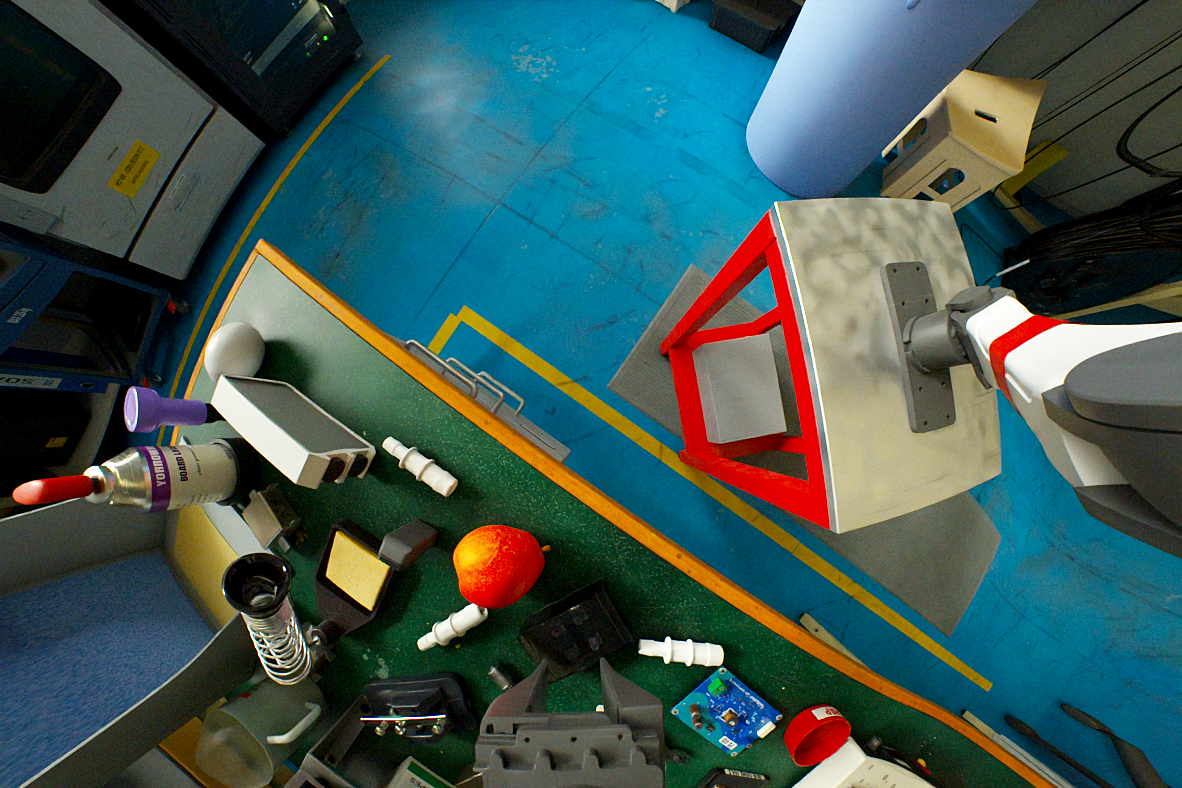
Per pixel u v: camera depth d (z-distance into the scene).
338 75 1.200
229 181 1.048
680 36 1.133
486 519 0.330
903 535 1.046
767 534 1.073
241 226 1.195
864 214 0.344
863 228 0.344
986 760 0.289
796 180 1.029
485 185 1.145
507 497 0.330
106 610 0.238
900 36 0.433
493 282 1.134
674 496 1.090
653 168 1.121
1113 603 0.973
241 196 1.203
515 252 1.133
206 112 0.759
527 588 0.277
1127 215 0.726
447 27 1.181
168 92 0.678
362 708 0.322
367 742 0.329
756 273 0.475
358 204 1.166
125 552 0.280
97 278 1.040
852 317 0.342
